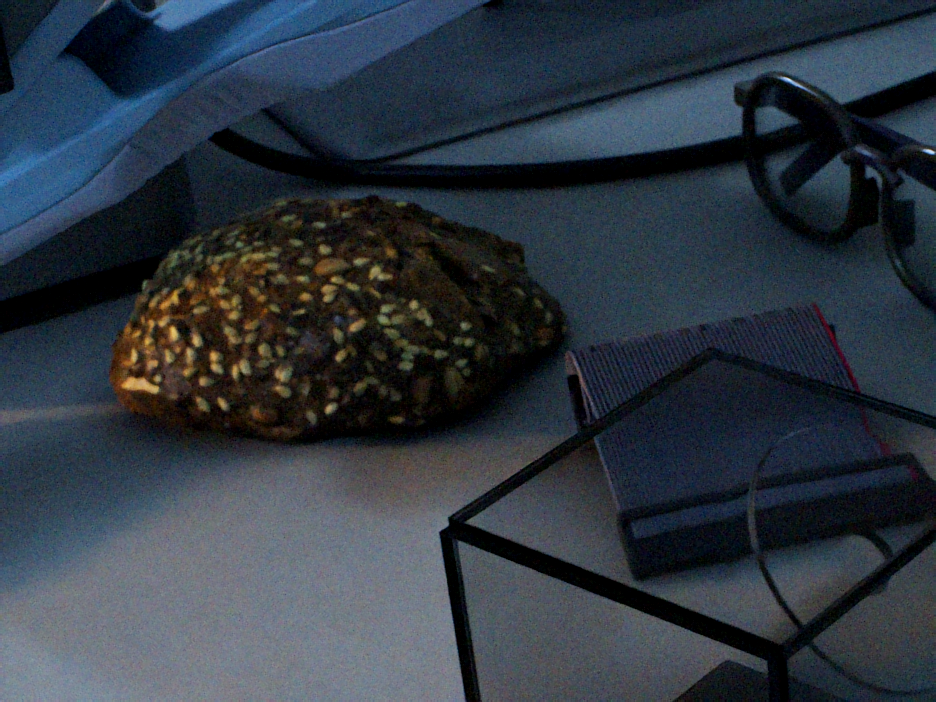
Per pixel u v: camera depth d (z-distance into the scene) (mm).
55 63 446
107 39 475
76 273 694
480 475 608
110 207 687
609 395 591
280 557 584
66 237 686
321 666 545
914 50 818
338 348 616
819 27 829
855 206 677
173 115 455
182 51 454
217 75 446
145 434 641
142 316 638
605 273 695
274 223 641
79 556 593
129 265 715
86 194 466
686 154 747
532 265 704
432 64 813
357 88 803
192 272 636
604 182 748
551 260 706
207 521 601
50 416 654
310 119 793
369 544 585
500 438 622
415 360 617
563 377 646
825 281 680
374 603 564
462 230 674
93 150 459
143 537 597
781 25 826
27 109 454
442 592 565
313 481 612
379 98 795
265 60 443
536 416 630
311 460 621
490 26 838
